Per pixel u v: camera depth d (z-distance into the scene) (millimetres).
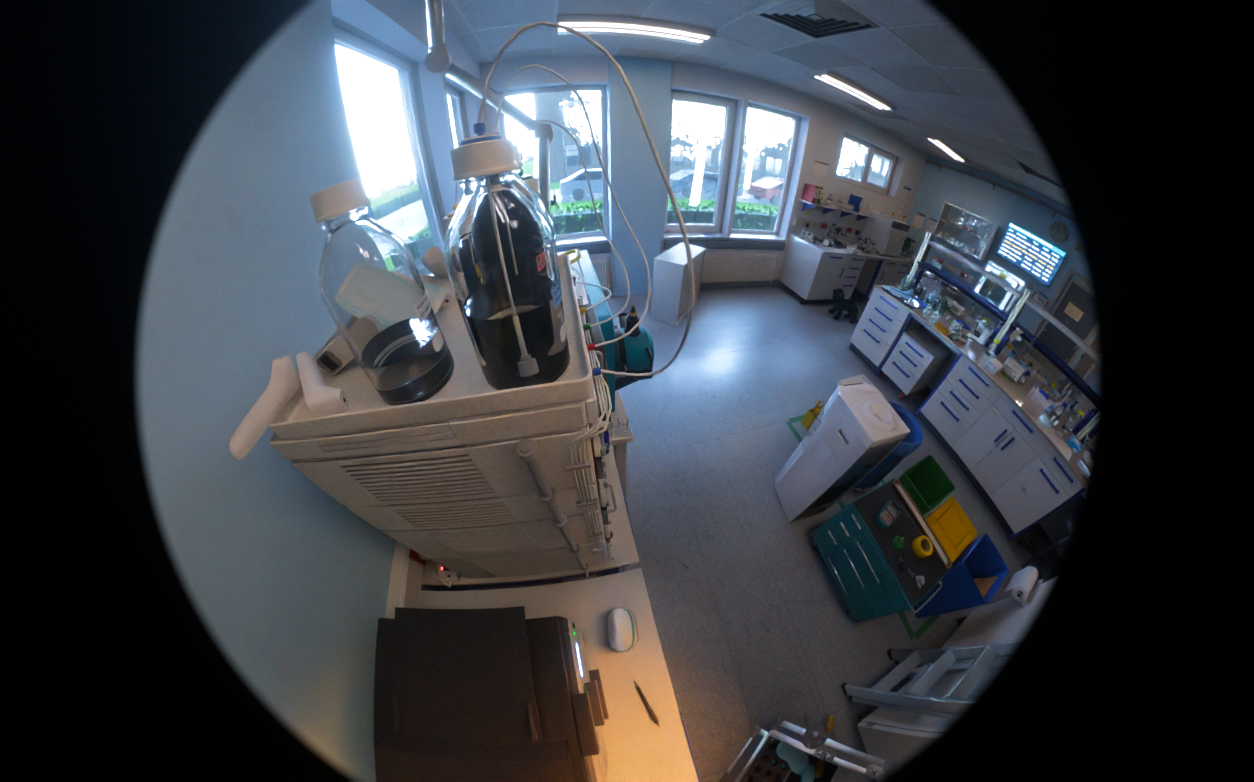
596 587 728
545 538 536
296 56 241
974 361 1501
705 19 1156
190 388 185
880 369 2632
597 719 370
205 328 216
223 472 226
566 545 589
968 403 1590
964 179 2430
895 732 415
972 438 1544
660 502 1816
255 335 328
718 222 3672
